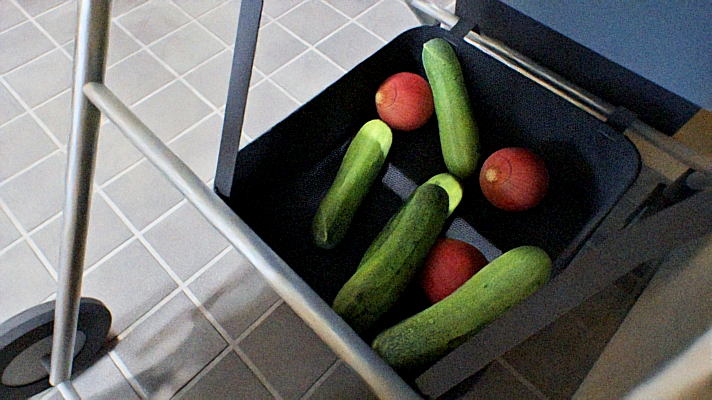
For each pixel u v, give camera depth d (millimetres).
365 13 929
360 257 477
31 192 702
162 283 628
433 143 556
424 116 526
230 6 938
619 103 503
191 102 801
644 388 140
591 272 237
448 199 434
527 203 462
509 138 551
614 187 457
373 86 536
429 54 511
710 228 205
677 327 437
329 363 574
